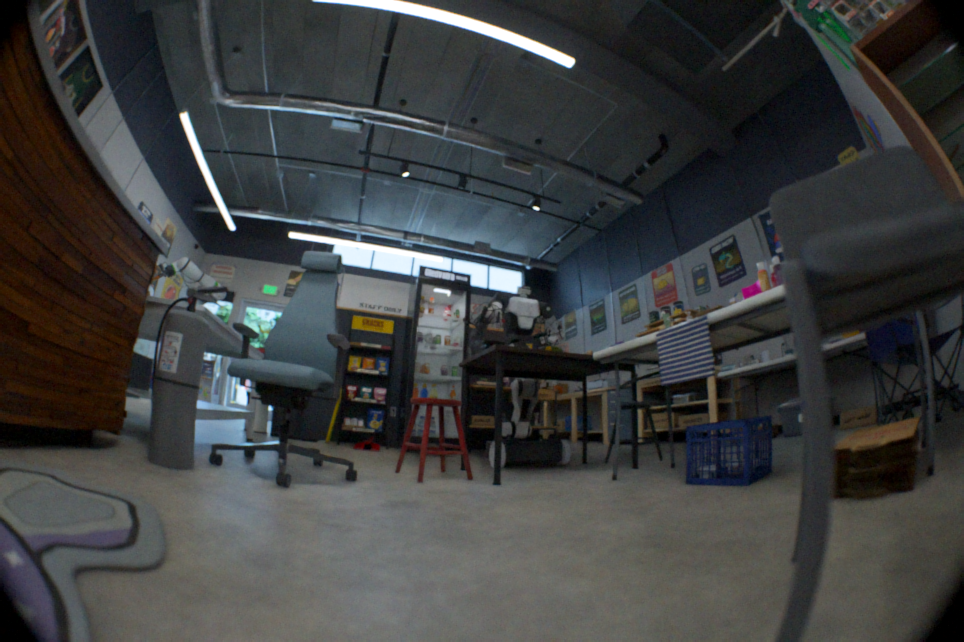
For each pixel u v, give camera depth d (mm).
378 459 2294
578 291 6820
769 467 1078
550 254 7407
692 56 1897
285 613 295
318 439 3060
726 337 1379
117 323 755
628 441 2213
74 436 511
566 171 3913
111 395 703
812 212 465
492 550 684
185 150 3589
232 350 2149
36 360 320
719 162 3681
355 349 3646
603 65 2748
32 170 209
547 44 2598
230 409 1765
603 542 696
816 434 197
